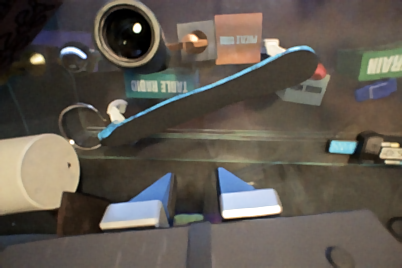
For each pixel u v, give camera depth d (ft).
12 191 0.712
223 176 0.392
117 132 0.669
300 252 0.228
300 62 0.552
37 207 0.760
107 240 0.264
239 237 0.249
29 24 0.723
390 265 0.214
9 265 0.258
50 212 0.978
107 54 0.401
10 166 0.711
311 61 0.551
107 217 0.309
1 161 0.723
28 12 0.677
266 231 0.251
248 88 0.599
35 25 0.738
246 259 0.228
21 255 0.264
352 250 0.224
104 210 0.922
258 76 0.577
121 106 0.834
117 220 0.303
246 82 0.588
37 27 0.744
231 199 0.310
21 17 0.673
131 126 0.666
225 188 0.354
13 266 0.256
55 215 1.001
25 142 0.761
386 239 0.231
